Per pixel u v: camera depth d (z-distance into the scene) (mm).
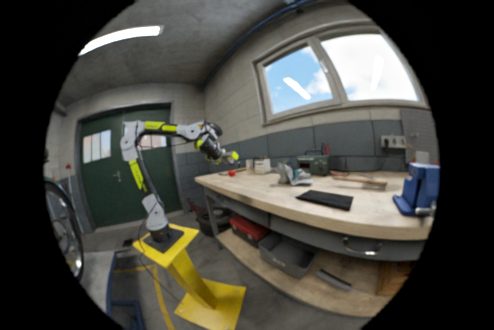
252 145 1352
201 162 2368
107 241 702
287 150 1002
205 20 509
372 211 145
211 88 1955
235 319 300
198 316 290
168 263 226
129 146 249
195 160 2279
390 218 84
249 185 590
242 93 1313
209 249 1138
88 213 680
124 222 1382
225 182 718
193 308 357
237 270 822
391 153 287
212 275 755
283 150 1036
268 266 637
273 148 1124
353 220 157
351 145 551
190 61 1295
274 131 1074
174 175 2187
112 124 1176
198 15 391
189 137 369
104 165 1137
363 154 484
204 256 1015
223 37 901
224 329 203
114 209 1257
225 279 714
